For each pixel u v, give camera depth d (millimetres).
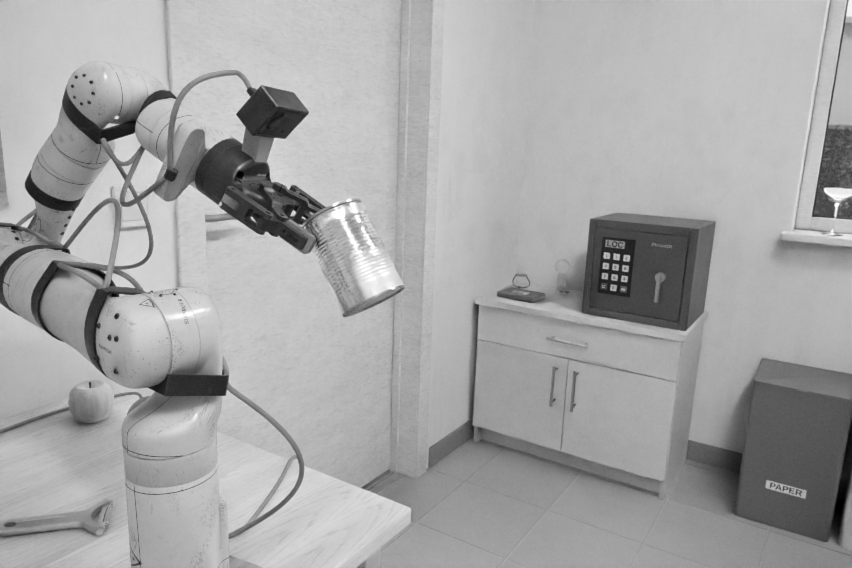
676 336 2216
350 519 877
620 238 2312
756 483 2229
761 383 2168
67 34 1166
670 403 2276
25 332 1180
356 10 1963
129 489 653
